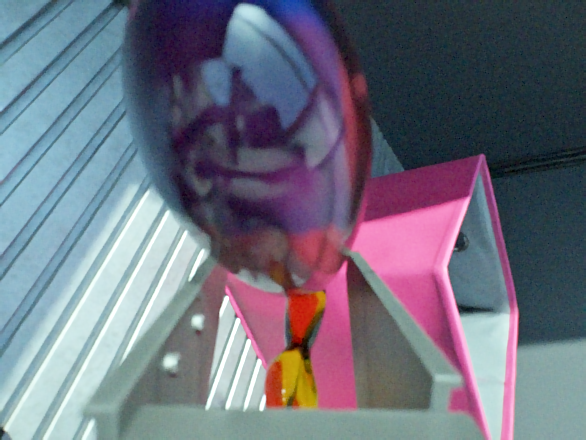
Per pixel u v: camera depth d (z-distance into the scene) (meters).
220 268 0.104
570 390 0.557
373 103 0.787
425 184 0.401
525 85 0.650
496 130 0.759
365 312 0.091
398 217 0.348
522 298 0.672
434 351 0.057
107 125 0.340
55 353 0.277
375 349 0.080
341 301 0.303
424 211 0.336
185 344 0.069
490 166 0.846
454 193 0.345
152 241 0.352
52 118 0.293
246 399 0.429
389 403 0.069
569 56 0.584
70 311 0.298
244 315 0.422
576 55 0.579
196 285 0.080
